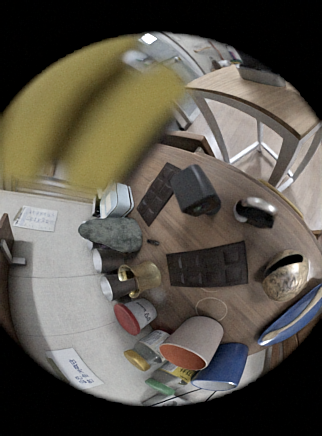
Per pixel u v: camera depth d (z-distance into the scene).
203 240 0.153
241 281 0.103
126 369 0.060
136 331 0.129
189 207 0.092
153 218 0.219
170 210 0.198
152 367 0.081
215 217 0.144
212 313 0.119
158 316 0.185
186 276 0.158
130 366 0.072
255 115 0.096
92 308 0.173
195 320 0.116
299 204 0.344
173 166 0.197
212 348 0.057
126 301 0.243
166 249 0.195
